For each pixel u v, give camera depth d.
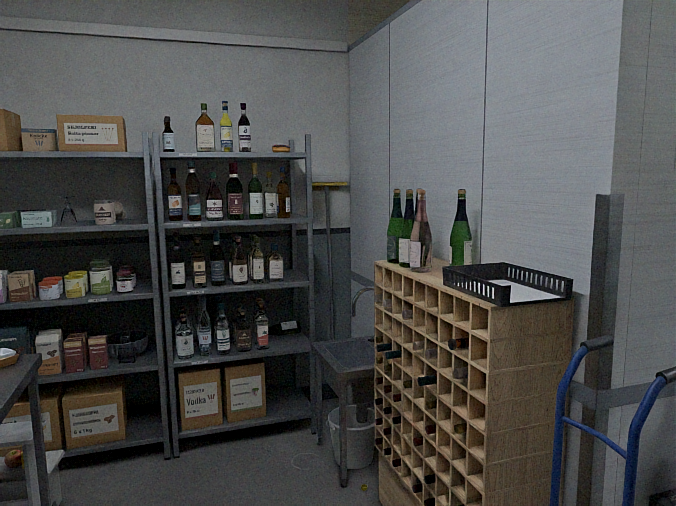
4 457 2.461
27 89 2.811
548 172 1.658
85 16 2.848
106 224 2.654
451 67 2.172
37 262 2.945
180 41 3.018
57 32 2.804
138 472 2.765
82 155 2.538
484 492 1.573
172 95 3.046
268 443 3.051
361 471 2.748
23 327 2.629
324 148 3.383
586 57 1.482
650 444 1.624
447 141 2.239
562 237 1.616
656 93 1.432
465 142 2.105
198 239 2.824
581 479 1.598
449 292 1.699
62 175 2.923
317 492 2.569
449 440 1.860
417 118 2.491
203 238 3.220
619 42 1.372
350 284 3.579
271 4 3.150
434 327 1.887
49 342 2.649
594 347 1.432
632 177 1.448
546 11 1.623
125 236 3.074
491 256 1.982
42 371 2.660
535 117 1.700
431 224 2.422
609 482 1.590
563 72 1.570
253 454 2.931
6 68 2.767
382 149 2.916
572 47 1.529
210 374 2.934
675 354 1.602
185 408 2.912
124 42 2.927
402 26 2.585
